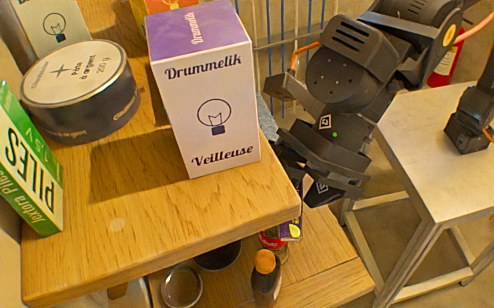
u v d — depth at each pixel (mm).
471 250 1456
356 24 295
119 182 298
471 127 870
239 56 219
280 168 294
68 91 304
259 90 1863
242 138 273
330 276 634
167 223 268
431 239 868
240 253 677
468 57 2009
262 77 1896
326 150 348
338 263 649
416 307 1332
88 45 352
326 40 310
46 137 342
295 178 377
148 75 394
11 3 319
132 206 281
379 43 282
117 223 271
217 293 631
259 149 289
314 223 706
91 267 249
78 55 341
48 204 258
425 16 319
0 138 211
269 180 286
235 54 217
